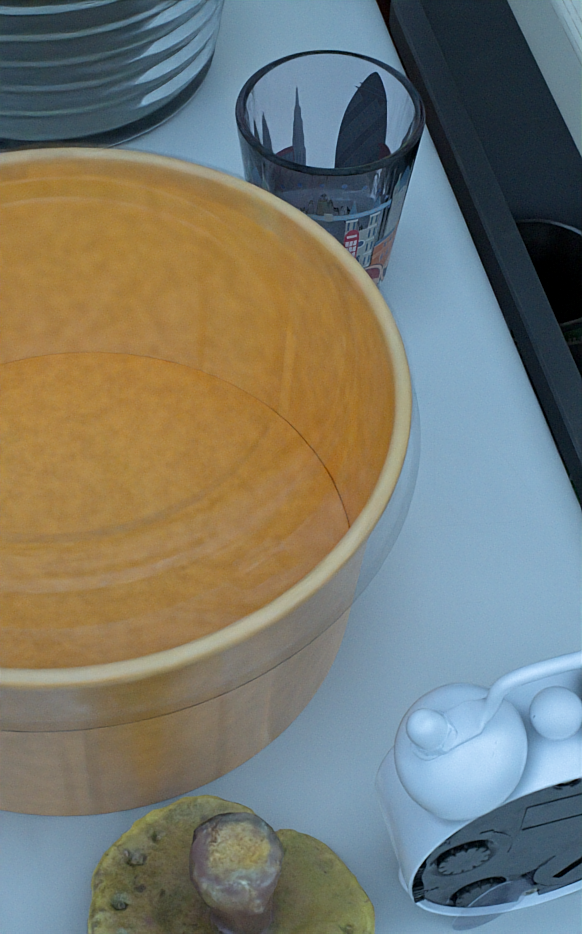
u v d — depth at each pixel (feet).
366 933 1.221
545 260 3.106
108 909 1.219
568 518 1.506
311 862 1.263
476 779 1.101
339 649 1.415
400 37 2.671
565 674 1.173
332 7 1.910
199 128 1.788
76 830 1.314
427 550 1.476
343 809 1.329
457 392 1.582
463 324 1.632
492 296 1.675
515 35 2.838
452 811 1.114
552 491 1.522
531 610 1.441
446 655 1.414
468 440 1.548
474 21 2.801
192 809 1.280
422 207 1.725
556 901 1.288
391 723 1.375
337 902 1.238
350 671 1.403
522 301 2.312
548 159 3.044
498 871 1.227
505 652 1.416
